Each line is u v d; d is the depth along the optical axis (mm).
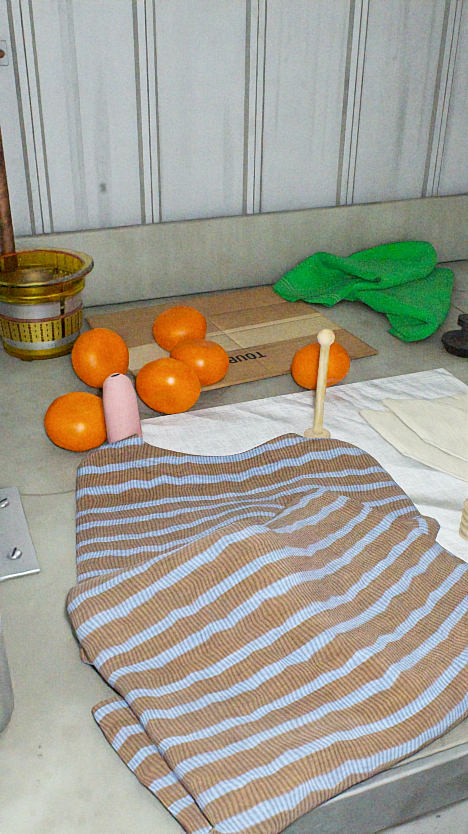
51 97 814
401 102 952
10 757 398
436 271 981
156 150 872
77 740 408
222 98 875
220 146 899
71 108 822
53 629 474
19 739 408
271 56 873
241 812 349
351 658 406
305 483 580
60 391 733
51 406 635
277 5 851
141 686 410
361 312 905
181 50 837
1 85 792
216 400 722
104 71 820
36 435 666
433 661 420
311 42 882
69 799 379
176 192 905
